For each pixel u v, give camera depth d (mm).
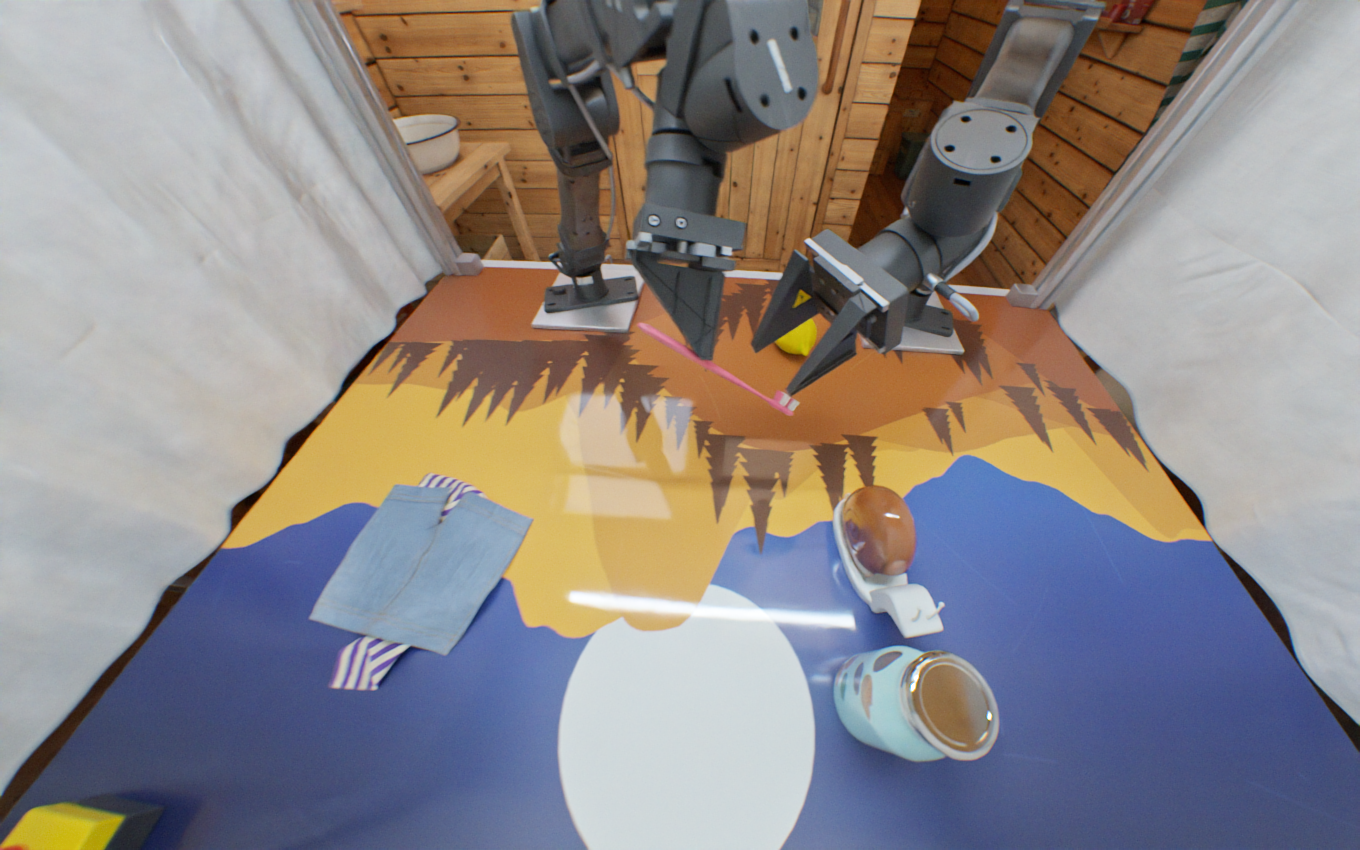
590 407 617
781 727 369
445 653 401
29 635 329
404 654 401
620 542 484
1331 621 385
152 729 351
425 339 714
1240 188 481
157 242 400
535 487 529
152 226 396
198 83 418
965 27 2430
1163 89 1257
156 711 360
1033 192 1842
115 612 386
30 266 326
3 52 301
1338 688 368
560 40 330
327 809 323
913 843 316
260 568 452
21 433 324
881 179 2928
